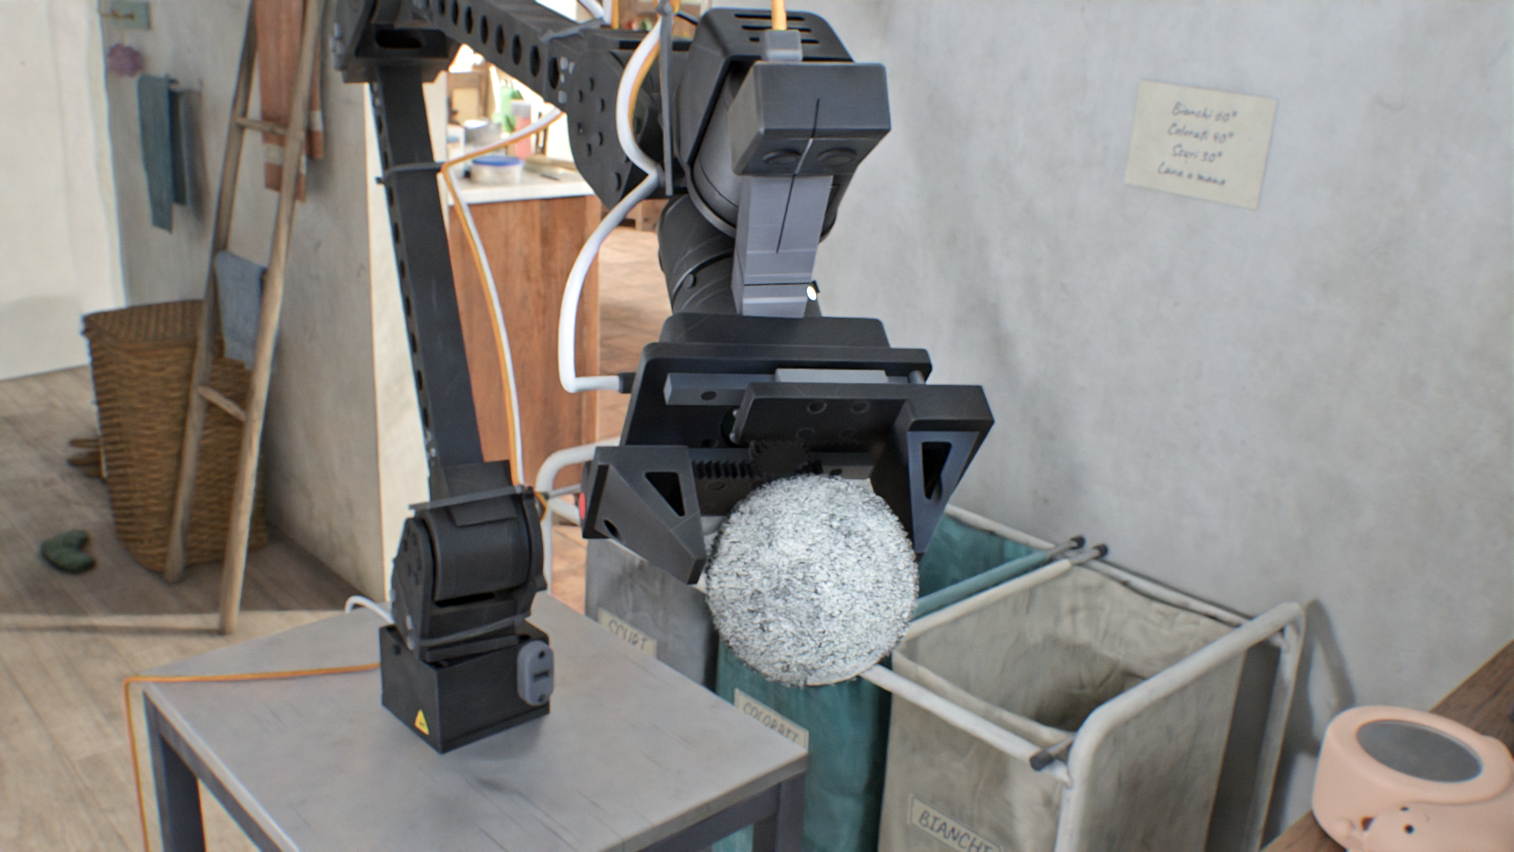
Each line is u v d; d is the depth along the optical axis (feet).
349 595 9.722
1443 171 3.658
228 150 9.172
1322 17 3.831
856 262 5.431
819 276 5.604
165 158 10.603
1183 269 4.328
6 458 12.059
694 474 1.534
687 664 4.798
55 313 14.712
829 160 1.349
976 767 3.778
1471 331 3.683
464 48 30.596
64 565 9.798
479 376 10.082
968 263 5.001
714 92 1.540
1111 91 4.409
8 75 13.694
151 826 6.922
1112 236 4.509
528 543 3.004
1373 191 3.815
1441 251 3.704
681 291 1.634
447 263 3.019
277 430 10.471
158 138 10.557
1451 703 3.150
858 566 1.337
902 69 5.065
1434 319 3.754
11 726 7.755
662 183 1.710
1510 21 3.453
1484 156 3.569
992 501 5.119
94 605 9.331
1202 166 4.203
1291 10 3.897
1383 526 3.981
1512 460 3.663
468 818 2.806
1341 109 3.840
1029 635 4.558
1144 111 4.320
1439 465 3.820
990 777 3.742
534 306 10.258
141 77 10.717
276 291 8.618
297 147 8.469
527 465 10.623
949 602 4.327
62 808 7.017
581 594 9.951
